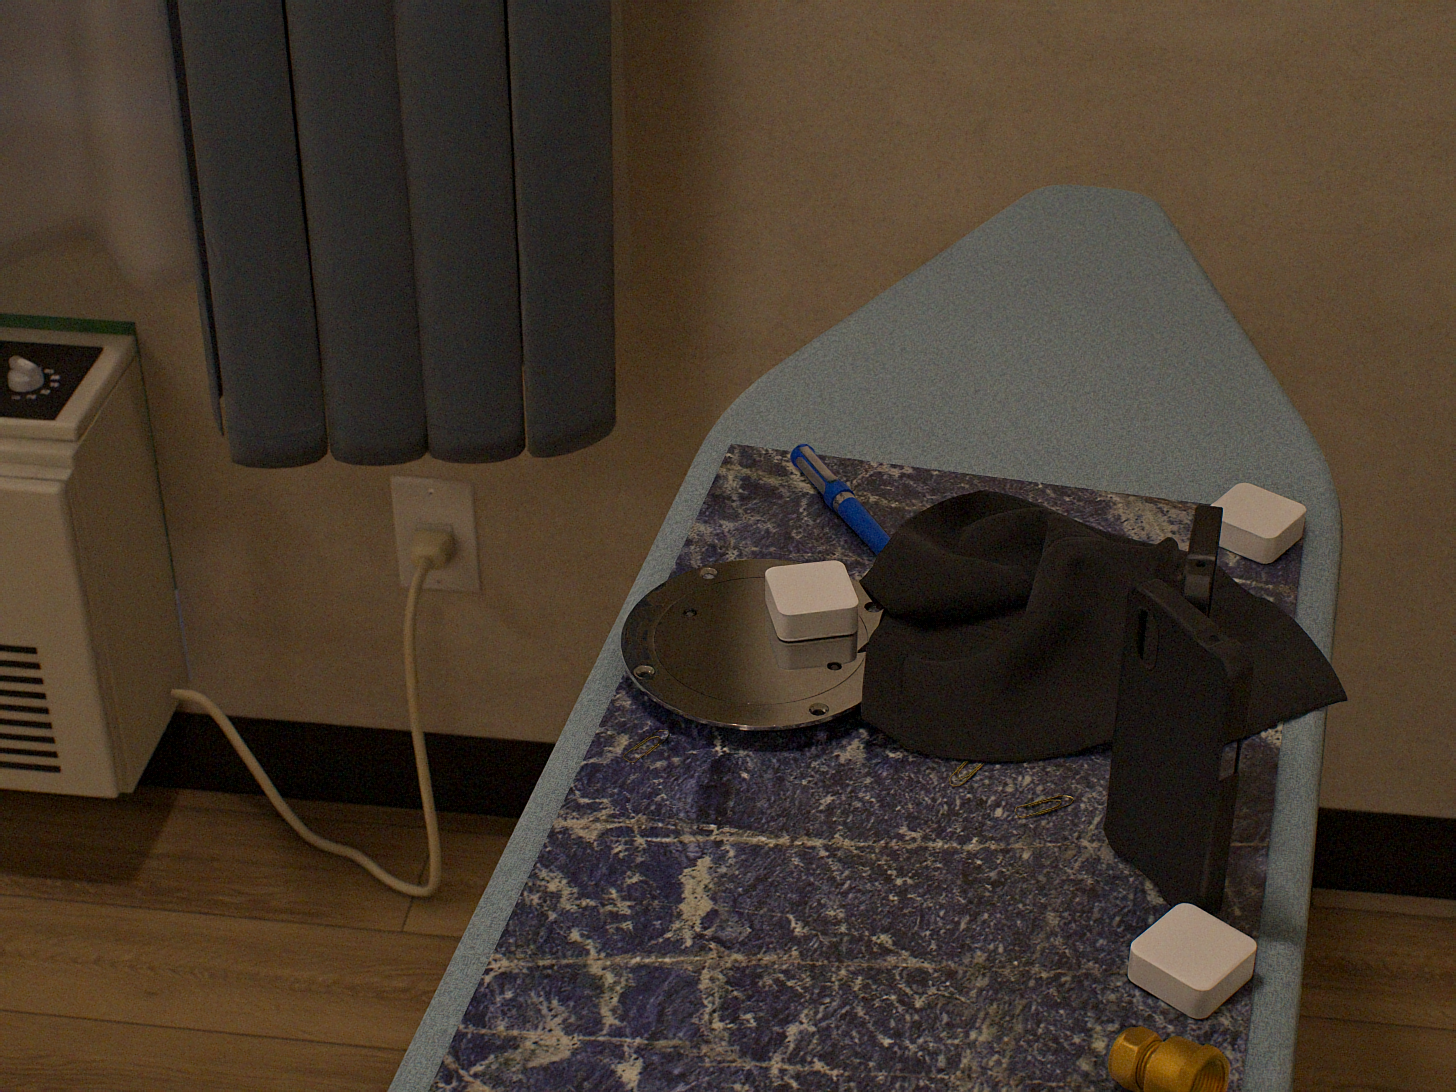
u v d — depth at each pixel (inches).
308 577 96.68
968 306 65.18
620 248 80.78
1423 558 89.32
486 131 68.67
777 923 46.12
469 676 98.29
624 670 52.57
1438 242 82.52
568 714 98.67
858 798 49.00
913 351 63.31
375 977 94.47
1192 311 64.90
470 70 67.50
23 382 87.74
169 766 102.94
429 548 93.39
